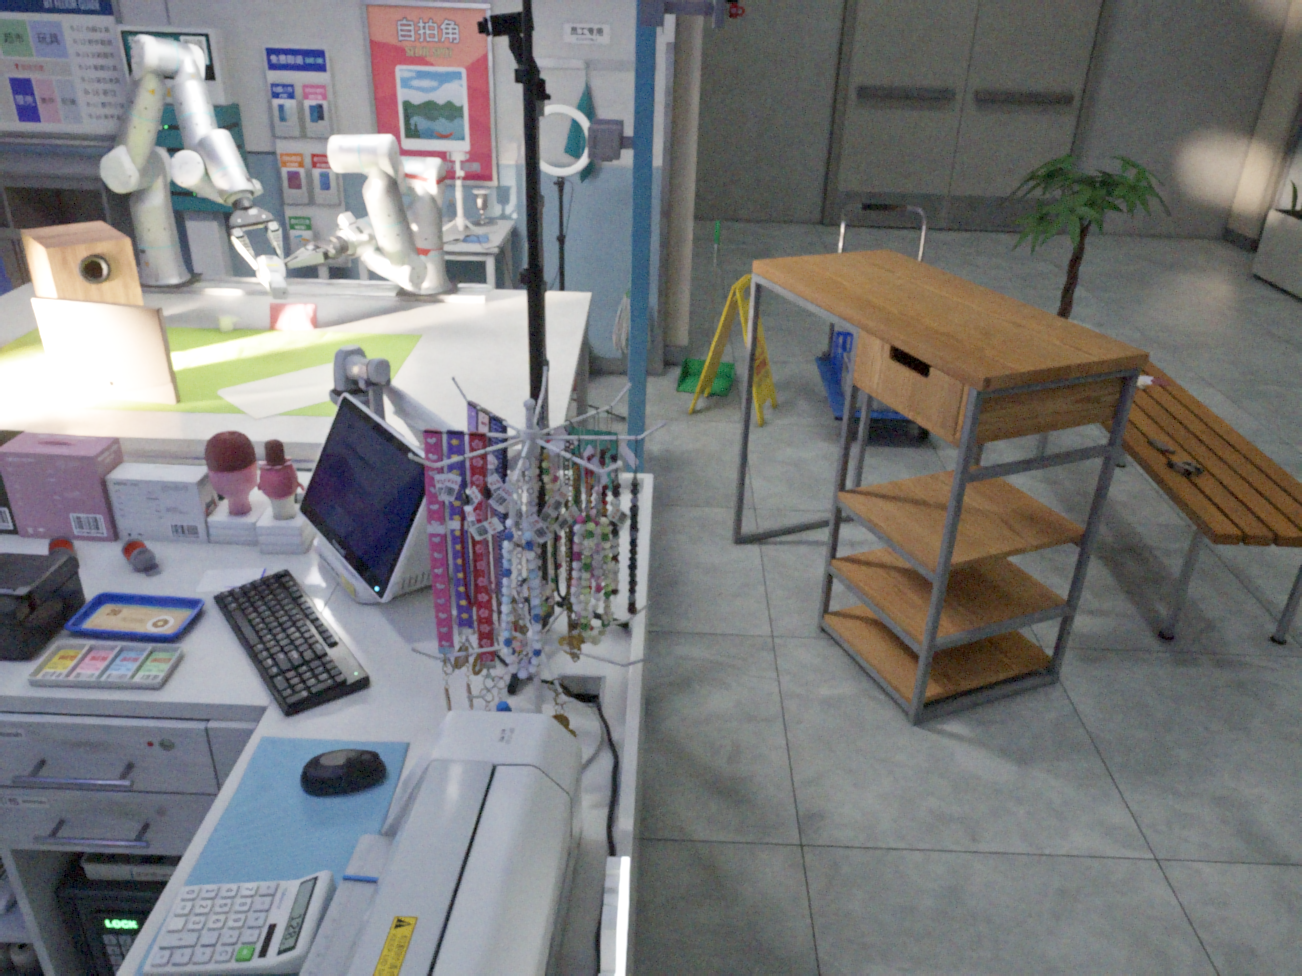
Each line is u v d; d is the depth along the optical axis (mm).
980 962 1988
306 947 1021
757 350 4338
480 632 1272
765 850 2227
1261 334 5796
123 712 1416
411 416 1715
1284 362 5359
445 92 4297
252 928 1056
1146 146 7755
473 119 4344
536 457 1222
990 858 2227
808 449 4156
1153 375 3811
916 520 2636
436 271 3309
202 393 2550
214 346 2865
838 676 2796
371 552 1550
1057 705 2714
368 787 1262
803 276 2858
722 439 4218
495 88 4291
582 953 1064
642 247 2068
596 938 1075
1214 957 2016
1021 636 2888
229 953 1026
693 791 2381
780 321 5718
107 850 1523
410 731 1366
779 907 2090
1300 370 5251
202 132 2930
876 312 2567
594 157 1978
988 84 7540
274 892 1094
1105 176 3980
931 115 7648
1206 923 2089
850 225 8075
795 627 3002
